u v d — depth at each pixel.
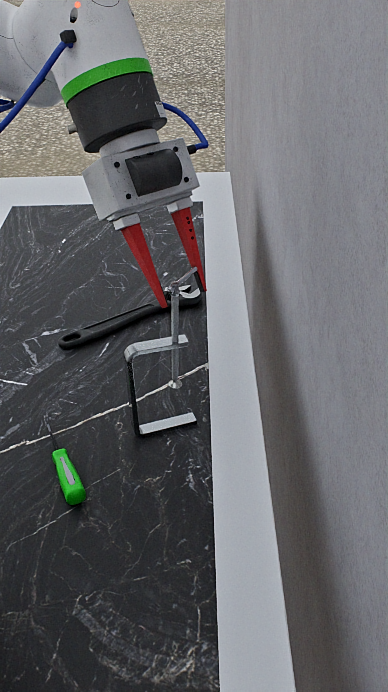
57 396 0.907
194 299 1.076
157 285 0.750
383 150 0.501
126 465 0.798
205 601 0.646
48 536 0.715
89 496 0.760
